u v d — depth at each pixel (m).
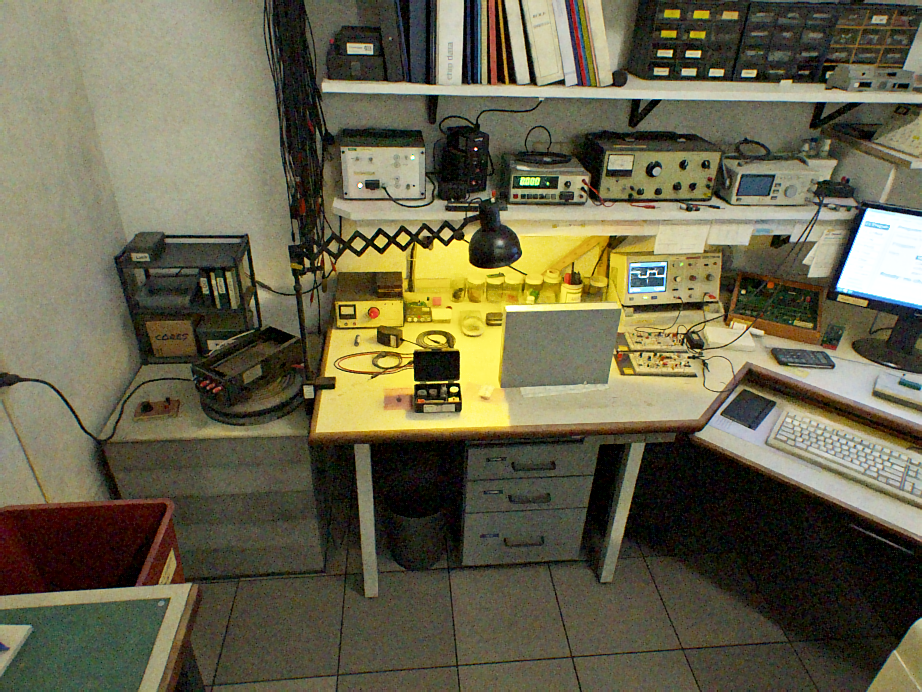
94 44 1.693
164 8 1.665
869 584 2.100
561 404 1.630
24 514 1.152
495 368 1.762
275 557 1.990
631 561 2.138
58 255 1.585
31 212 1.474
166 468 1.756
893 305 1.791
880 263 1.767
